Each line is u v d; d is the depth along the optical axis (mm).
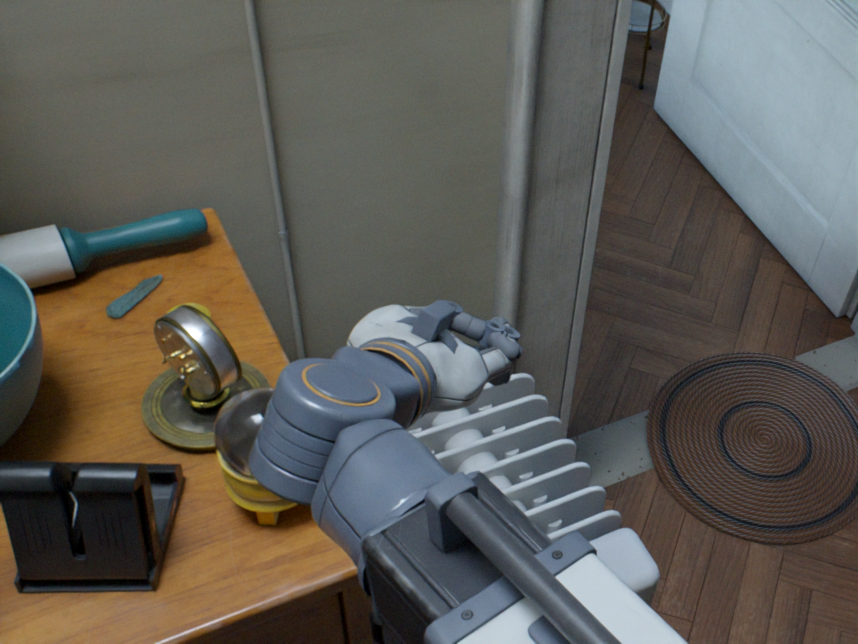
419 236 1266
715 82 2592
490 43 1119
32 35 860
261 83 995
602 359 2222
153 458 851
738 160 2593
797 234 2489
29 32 857
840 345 2409
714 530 2003
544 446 1299
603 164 1326
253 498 796
